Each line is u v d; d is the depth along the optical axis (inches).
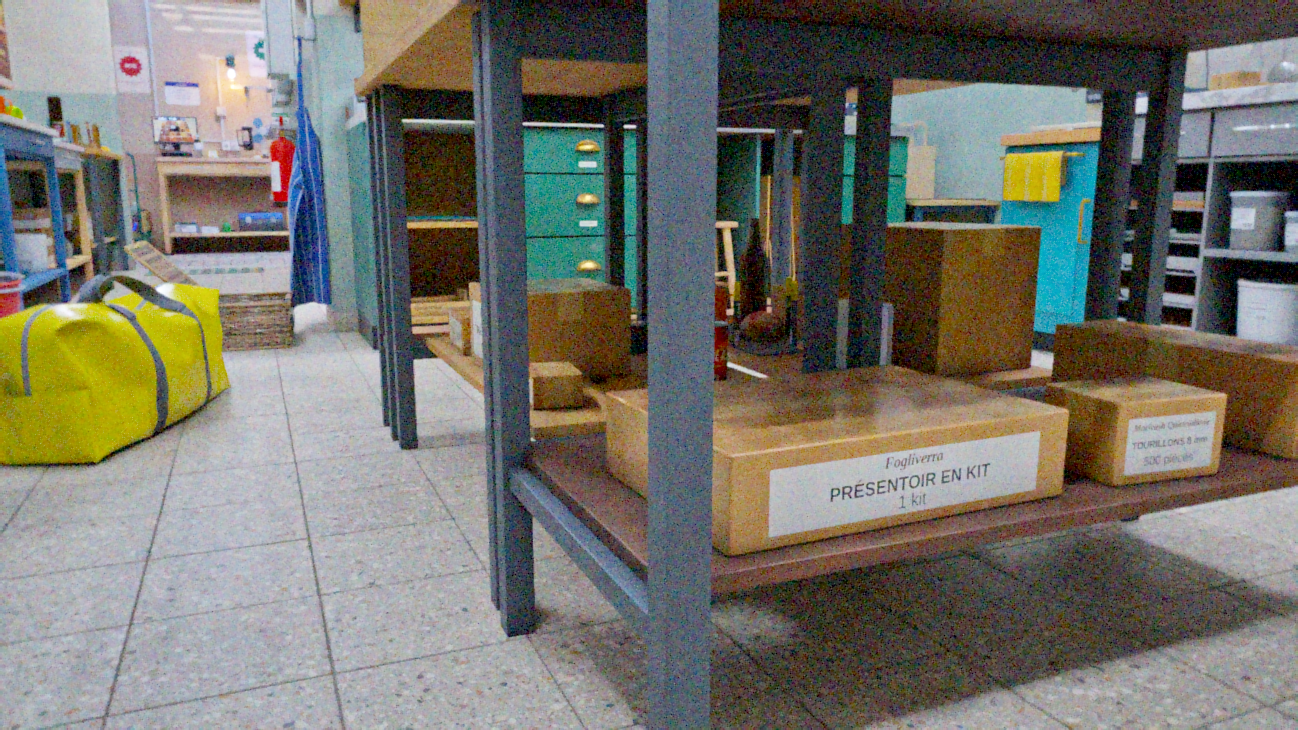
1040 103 163.95
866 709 43.01
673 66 26.09
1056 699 43.85
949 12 47.86
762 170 183.61
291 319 143.03
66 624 51.55
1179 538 64.05
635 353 77.33
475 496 73.07
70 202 271.68
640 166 90.68
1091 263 67.77
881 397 42.82
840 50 51.97
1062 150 129.14
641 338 76.92
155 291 97.60
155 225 358.18
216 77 357.51
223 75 358.32
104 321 83.80
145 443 88.45
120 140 273.84
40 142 167.71
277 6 205.14
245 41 359.24
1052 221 131.46
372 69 76.12
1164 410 42.42
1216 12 47.95
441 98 85.67
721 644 49.22
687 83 26.34
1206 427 43.39
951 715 42.52
